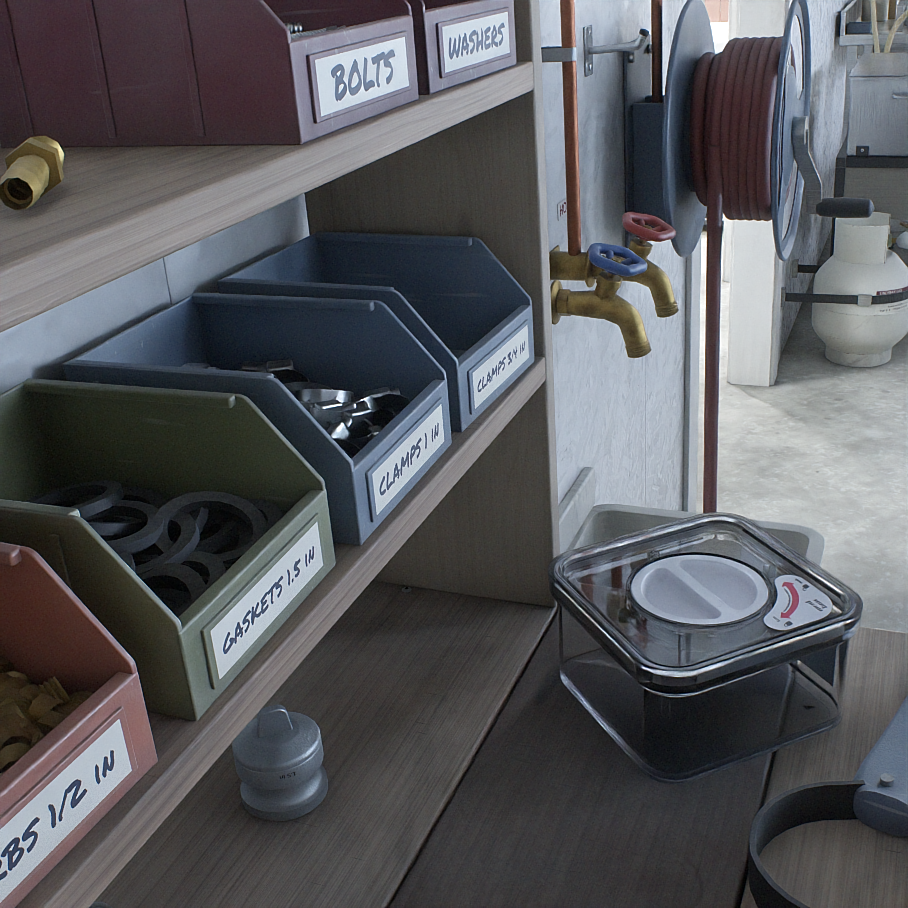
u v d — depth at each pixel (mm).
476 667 817
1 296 320
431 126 579
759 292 3445
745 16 3139
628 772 705
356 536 563
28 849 361
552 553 860
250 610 472
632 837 654
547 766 715
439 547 896
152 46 480
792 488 2925
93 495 562
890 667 782
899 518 2744
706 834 652
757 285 3438
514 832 665
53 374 602
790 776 691
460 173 761
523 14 703
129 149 498
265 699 480
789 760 704
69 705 409
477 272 771
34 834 363
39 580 404
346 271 812
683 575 750
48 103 511
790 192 3611
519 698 781
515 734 746
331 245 808
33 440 572
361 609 899
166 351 663
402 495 606
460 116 613
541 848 652
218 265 734
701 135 1566
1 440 550
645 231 1283
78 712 386
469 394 684
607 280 1192
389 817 684
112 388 544
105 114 501
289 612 508
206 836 679
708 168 1564
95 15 483
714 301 1632
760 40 1563
